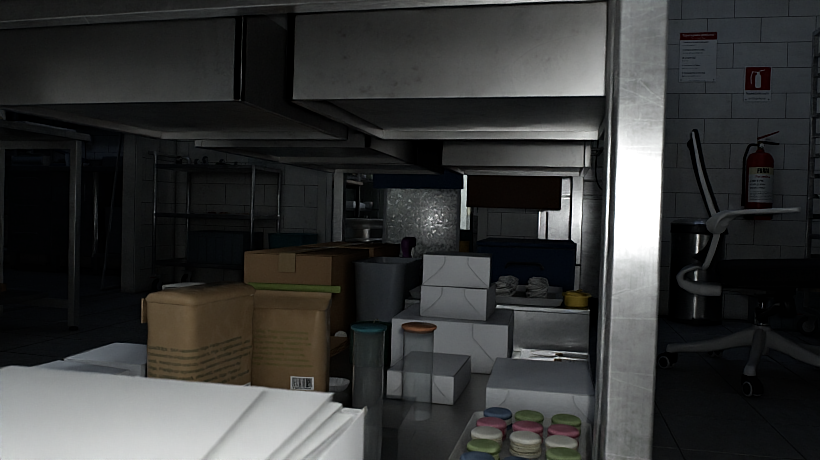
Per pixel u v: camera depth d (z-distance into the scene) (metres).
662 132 0.527
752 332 2.389
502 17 0.773
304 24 0.830
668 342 3.037
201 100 0.865
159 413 0.347
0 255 3.155
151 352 0.910
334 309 1.711
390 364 1.433
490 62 0.777
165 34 0.876
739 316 3.799
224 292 0.964
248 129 1.280
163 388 0.395
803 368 2.548
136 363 1.090
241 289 1.007
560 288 1.888
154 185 4.193
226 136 1.338
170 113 1.085
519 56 0.769
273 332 1.090
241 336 1.005
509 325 1.400
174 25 0.872
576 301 1.607
